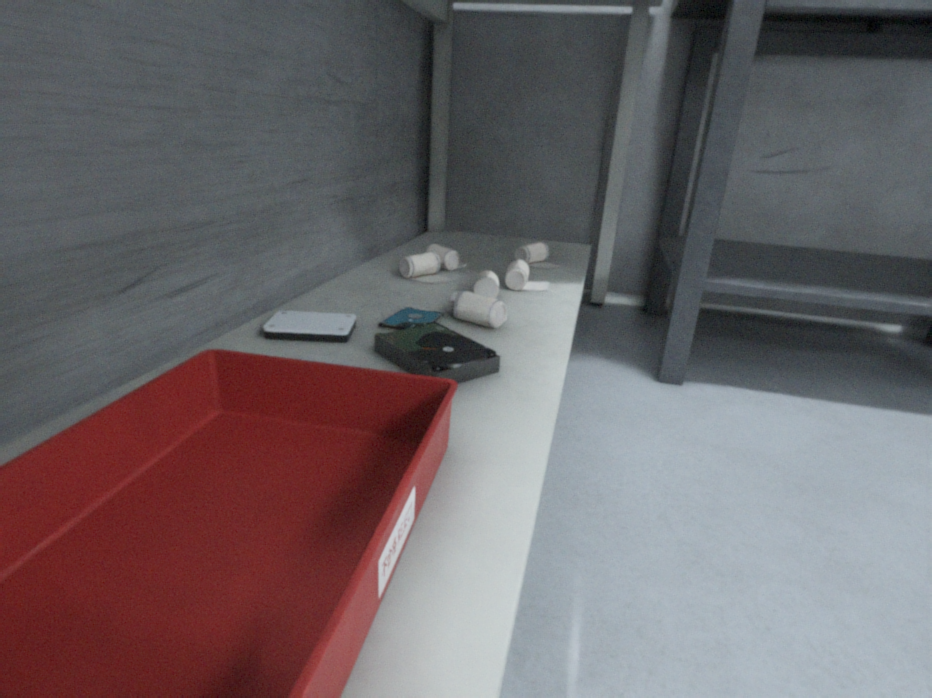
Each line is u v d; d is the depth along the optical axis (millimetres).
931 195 1433
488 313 863
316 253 1099
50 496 397
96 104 591
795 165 1478
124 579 370
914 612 613
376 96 1271
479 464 525
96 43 582
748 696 508
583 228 1656
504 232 1713
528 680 509
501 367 743
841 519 760
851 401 1123
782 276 1140
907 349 1446
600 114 1541
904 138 1404
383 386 541
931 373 1296
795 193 1500
